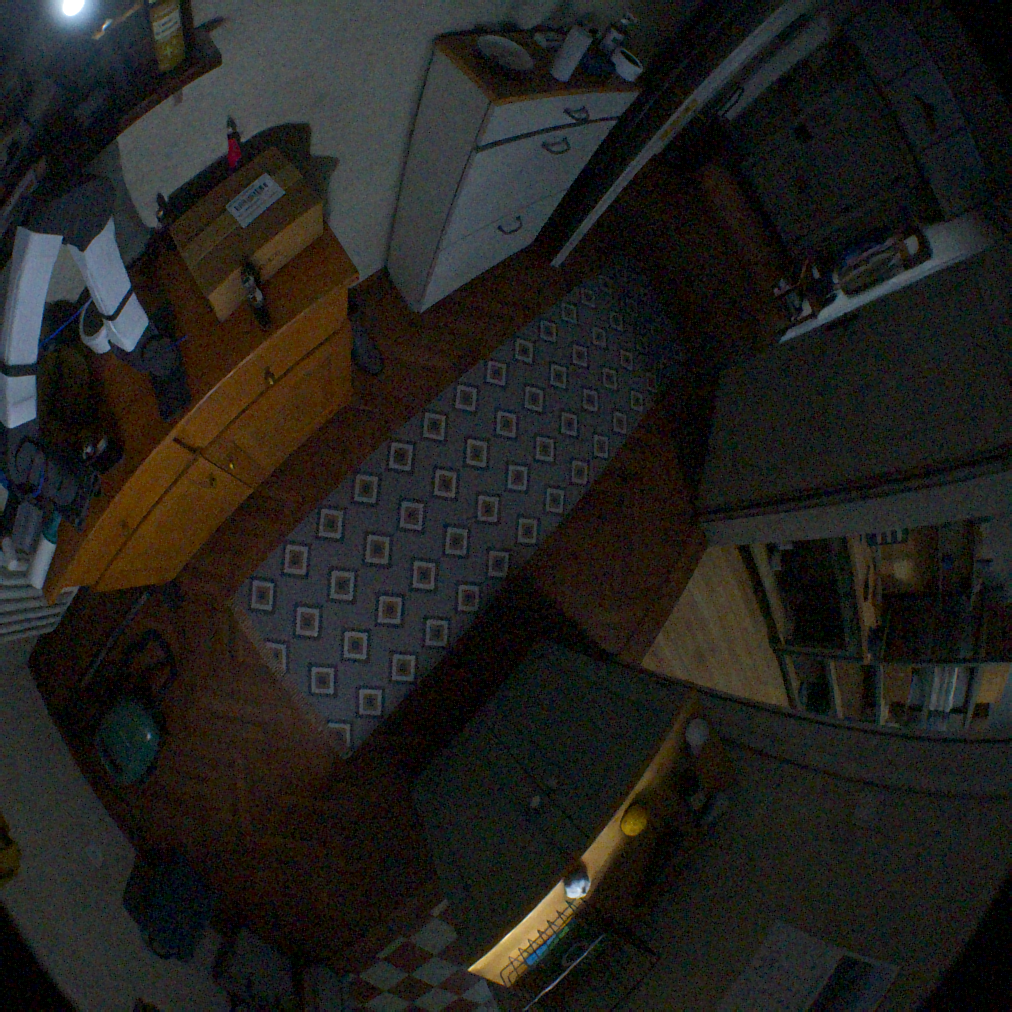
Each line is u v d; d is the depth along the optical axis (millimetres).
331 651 1287
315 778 1191
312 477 1337
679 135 2405
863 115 1566
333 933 1063
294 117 565
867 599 1436
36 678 633
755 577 2271
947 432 681
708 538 2061
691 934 549
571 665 1231
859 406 1182
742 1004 289
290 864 1073
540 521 1662
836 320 1409
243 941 808
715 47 885
